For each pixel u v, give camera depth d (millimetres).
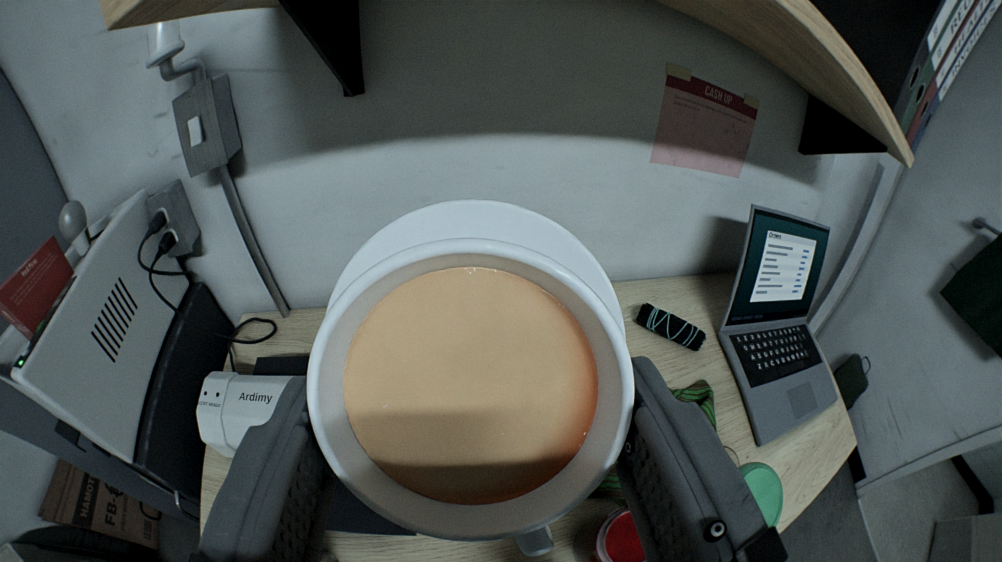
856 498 459
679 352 466
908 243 378
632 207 471
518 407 91
